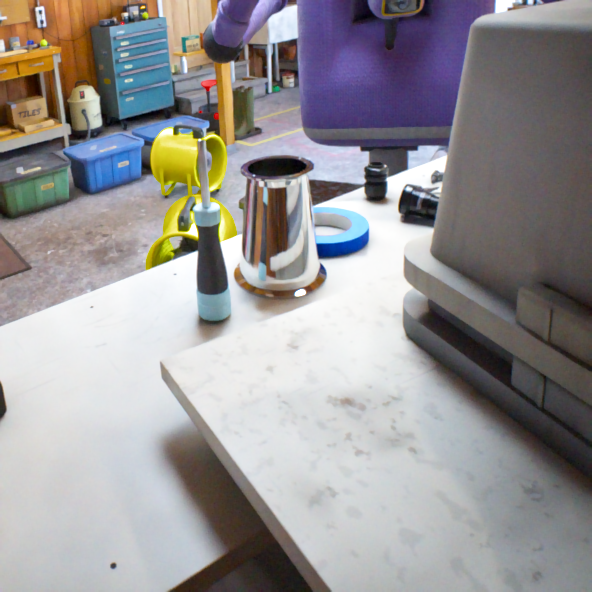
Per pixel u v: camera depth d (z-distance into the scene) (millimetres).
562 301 374
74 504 470
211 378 502
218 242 664
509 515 350
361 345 516
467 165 453
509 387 415
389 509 364
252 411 459
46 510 469
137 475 489
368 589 321
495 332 418
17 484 497
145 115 6687
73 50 6215
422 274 484
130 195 4319
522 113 403
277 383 485
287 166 767
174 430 531
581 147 365
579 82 362
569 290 380
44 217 4141
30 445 538
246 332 557
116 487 480
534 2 6607
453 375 466
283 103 6323
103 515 457
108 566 417
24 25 5919
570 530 336
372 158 1549
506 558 326
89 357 652
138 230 3709
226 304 676
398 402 447
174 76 6573
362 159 4360
